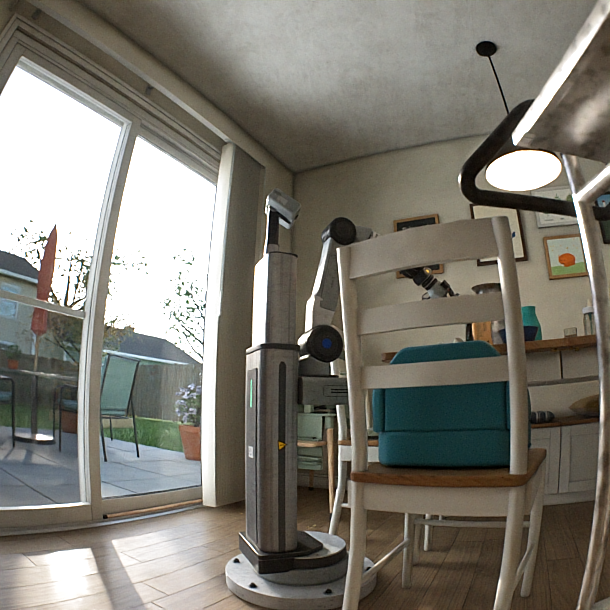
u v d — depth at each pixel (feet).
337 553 3.602
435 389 2.767
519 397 2.217
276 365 3.817
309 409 7.579
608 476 1.295
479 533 4.974
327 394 3.949
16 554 3.020
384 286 9.365
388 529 5.642
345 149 9.981
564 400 7.102
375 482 2.643
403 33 6.077
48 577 2.777
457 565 3.914
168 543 4.605
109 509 5.225
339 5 5.518
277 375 3.802
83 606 2.448
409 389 2.874
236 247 7.868
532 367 4.005
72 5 4.533
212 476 6.631
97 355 5.392
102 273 5.597
